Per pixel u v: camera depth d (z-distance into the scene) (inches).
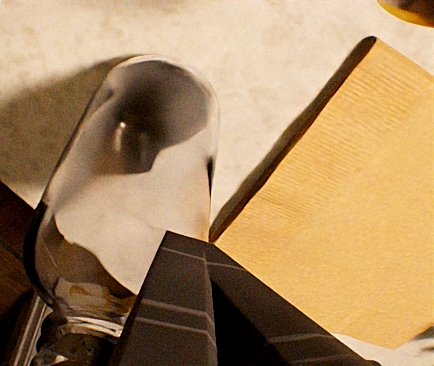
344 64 5.04
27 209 52.42
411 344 9.33
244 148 5.97
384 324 8.38
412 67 4.85
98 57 5.18
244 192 6.51
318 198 6.20
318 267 7.29
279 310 2.48
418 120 5.33
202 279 2.48
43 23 4.90
